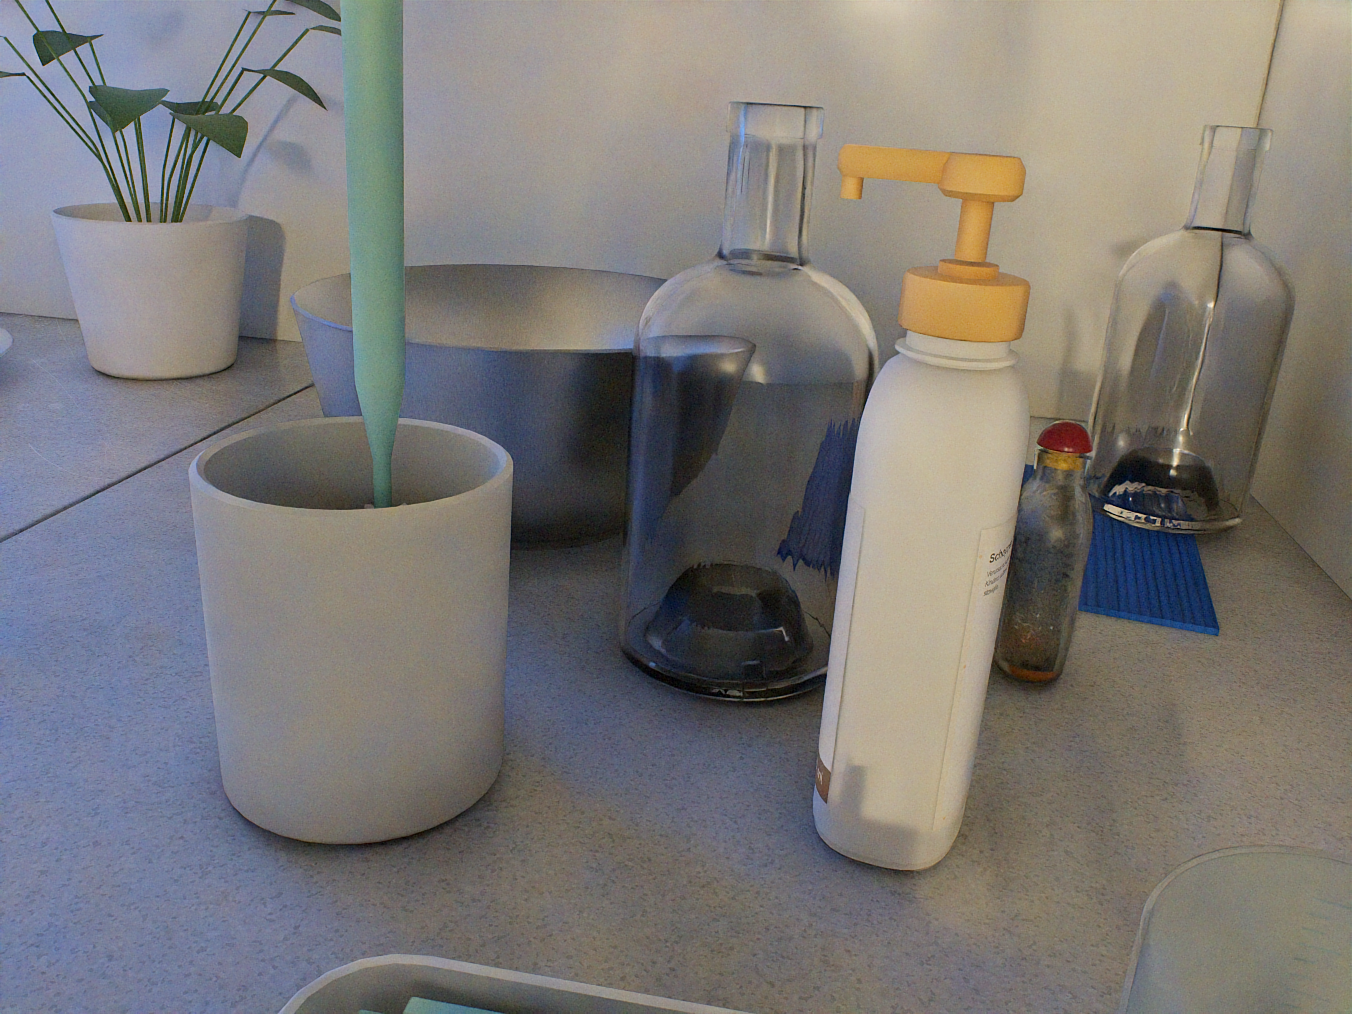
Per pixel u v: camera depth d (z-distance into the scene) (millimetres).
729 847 343
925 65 792
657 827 350
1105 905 328
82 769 360
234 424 720
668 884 325
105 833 331
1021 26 773
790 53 804
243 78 876
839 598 324
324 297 586
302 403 768
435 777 333
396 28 309
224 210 854
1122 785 388
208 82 882
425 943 297
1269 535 637
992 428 291
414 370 473
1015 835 357
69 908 300
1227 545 617
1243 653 491
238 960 287
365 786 323
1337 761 411
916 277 301
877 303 850
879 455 299
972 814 367
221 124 728
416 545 303
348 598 301
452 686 327
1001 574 312
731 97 820
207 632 328
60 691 403
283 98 876
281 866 322
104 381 790
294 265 918
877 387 308
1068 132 790
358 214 323
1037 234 815
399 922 304
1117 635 501
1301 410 641
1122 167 791
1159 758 406
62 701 397
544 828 346
